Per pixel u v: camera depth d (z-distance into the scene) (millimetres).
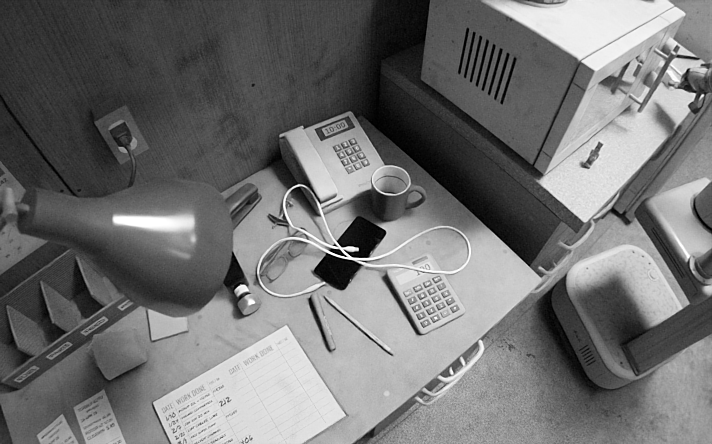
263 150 969
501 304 812
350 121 981
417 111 983
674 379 1419
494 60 717
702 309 909
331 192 886
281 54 804
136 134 658
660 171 1514
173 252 386
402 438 1342
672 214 936
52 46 495
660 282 1386
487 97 786
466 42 745
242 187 900
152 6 564
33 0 429
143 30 583
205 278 414
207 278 416
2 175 560
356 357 754
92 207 340
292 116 952
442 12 747
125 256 363
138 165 758
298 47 819
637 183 1641
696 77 763
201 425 669
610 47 603
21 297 686
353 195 925
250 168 982
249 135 906
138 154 688
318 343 767
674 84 872
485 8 662
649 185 1594
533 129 736
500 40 679
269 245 877
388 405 708
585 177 797
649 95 786
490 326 787
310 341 769
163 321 769
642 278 1396
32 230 292
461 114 882
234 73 764
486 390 1430
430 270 825
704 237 900
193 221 402
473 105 832
